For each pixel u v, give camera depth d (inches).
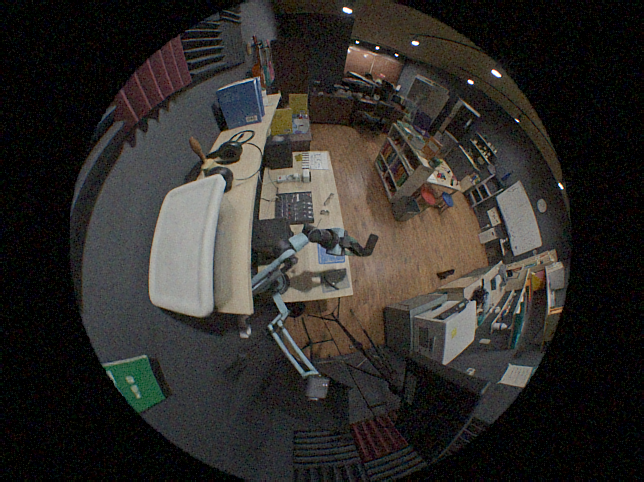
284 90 47.55
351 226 71.78
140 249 5.35
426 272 67.76
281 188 41.64
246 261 11.03
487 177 64.35
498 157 42.29
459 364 18.40
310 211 37.32
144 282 5.33
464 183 88.29
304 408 13.16
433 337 27.50
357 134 99.11
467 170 79.98
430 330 29.93
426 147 44.81
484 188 71.98
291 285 33.75
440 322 26.76
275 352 38.79
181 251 6.69
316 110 85.00
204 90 7.72
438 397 3.01
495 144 39.07
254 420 9.99
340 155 87.47
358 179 81.82
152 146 4.67
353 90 79.07
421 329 34.07
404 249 70.66
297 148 46.64
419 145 45.31
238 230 11.75
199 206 7.74
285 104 54.77
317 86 73.10
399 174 65.24
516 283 26.72
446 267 69.82
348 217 73.16
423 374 5.46
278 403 12.20
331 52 39.92
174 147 7.80
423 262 69.40
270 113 18.60
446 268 69.61
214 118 13.33
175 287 5.94
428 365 5.62
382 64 91.73
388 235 72.19
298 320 56.71
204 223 7.42
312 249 36.84
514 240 42.96
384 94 78.69
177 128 7.01
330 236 18.12
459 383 2.38
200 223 7.39
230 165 14.03
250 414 10.48
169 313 7.46
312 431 11.50
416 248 71.55
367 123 109.16
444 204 79.55
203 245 6.86
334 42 30.02
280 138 35.40
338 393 19.94
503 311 21.29
